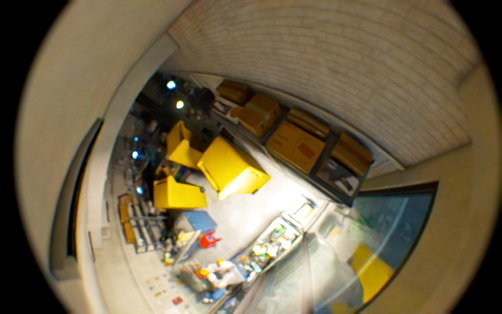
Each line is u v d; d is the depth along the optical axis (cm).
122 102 77.8
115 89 56.8
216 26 50.4
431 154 21.9
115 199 204.5
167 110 589.5
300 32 34.5
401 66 16.0
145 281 105.6
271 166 295.4
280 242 153.7
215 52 84.3
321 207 229.4
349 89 46.2
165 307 82.5
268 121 102.0
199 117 315.9
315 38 33.4
